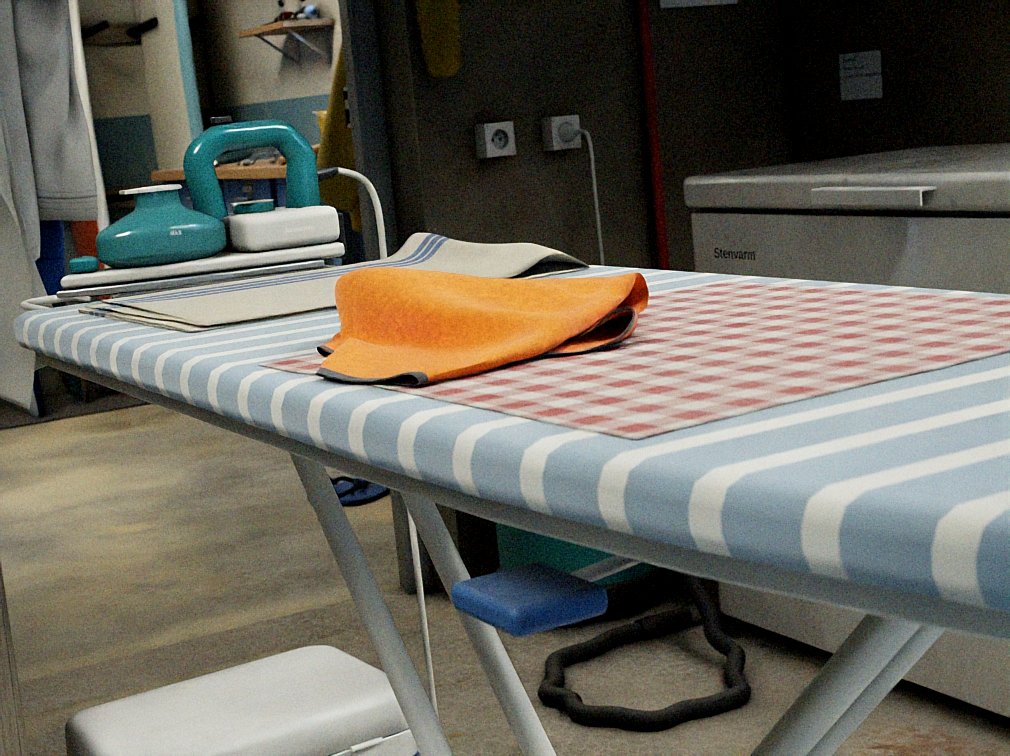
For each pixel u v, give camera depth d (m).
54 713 2.944
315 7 5.752
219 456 5.145
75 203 1.892
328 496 1.272
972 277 2.340
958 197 2.333
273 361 0.939
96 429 5.837
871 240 2.510
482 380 0.808
